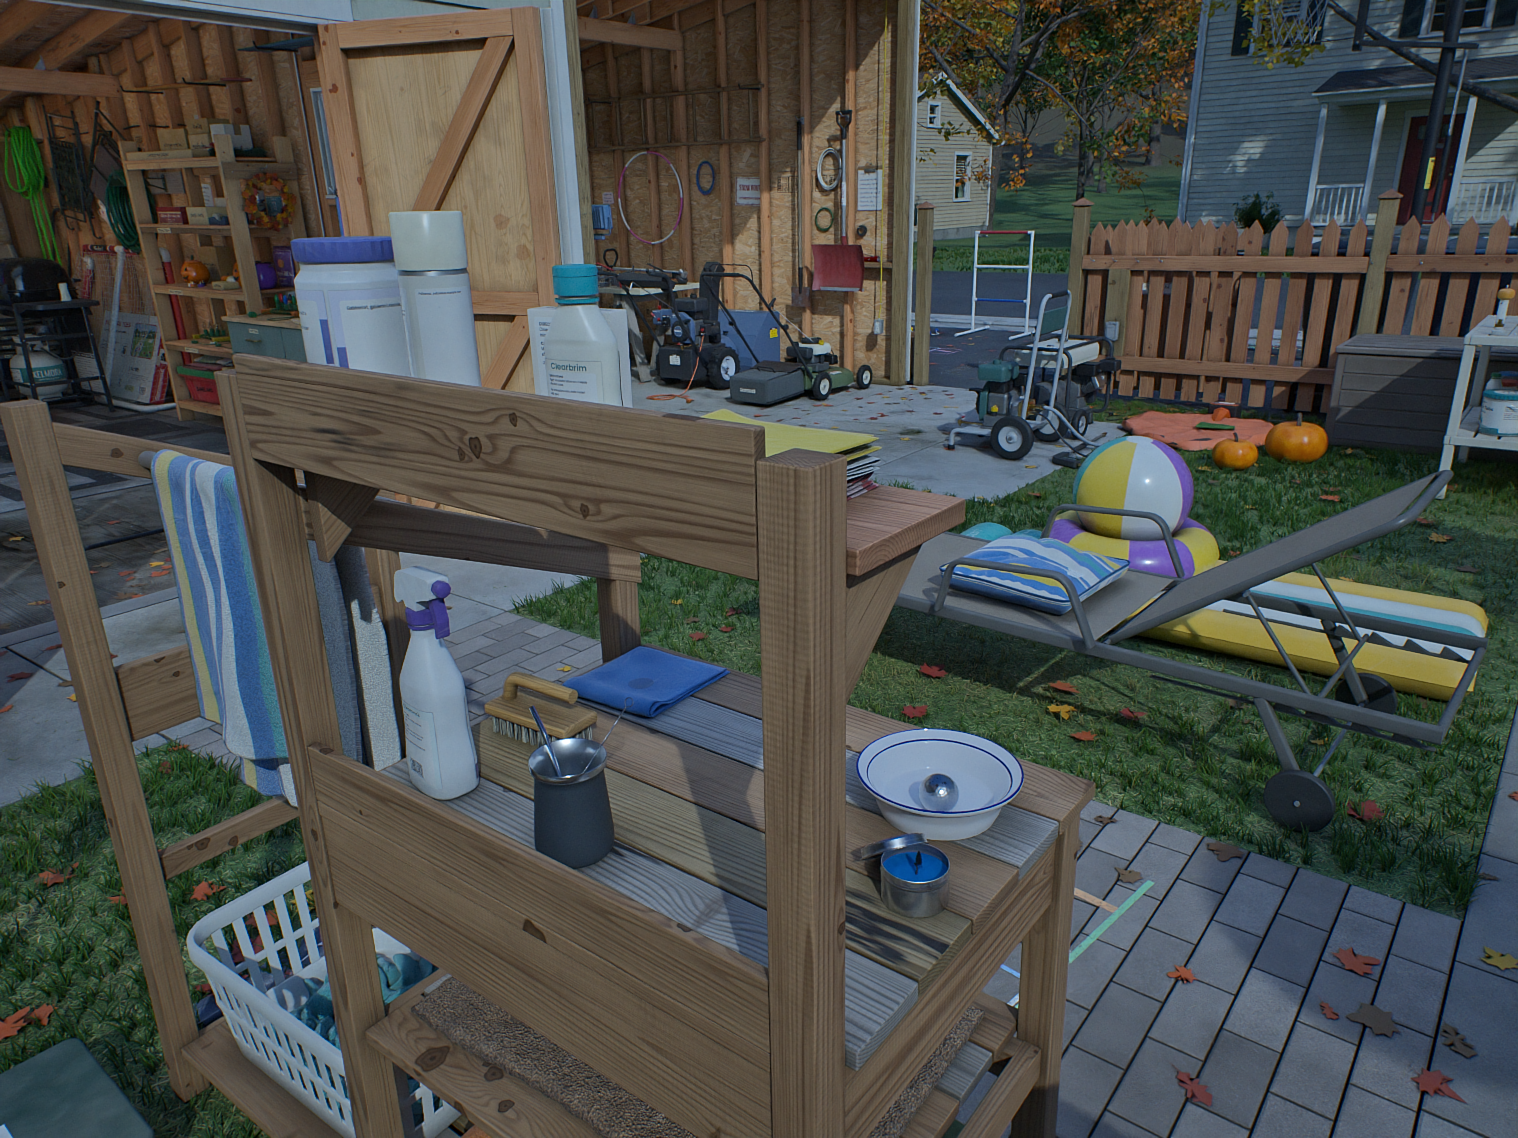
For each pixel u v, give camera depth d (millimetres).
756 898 1037
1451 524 4704
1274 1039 1923
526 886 1005
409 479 934
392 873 1168
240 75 6854
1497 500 5024
